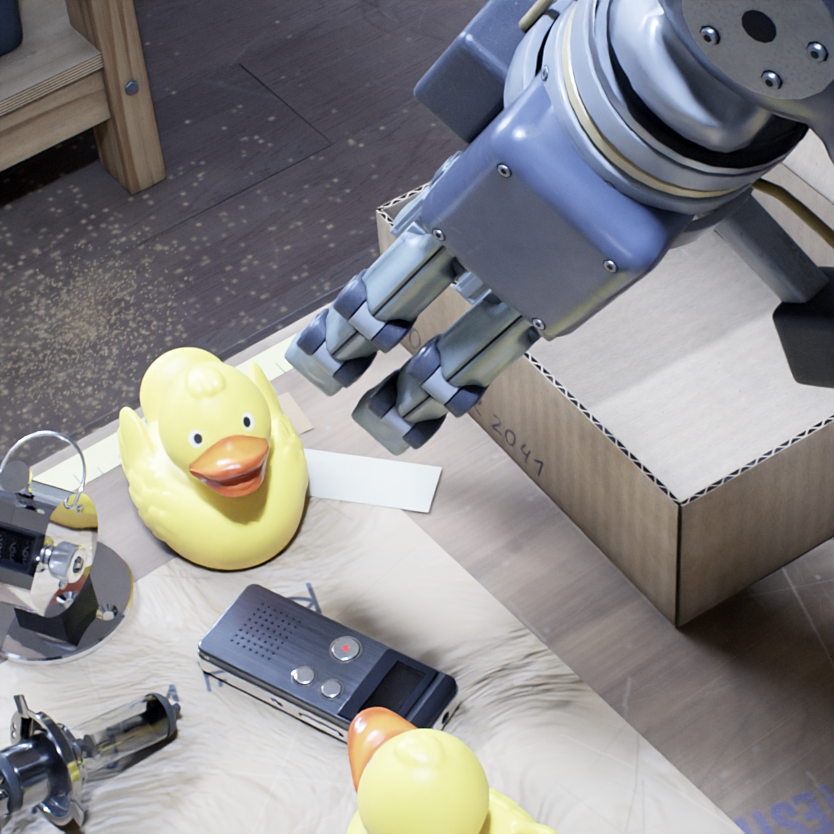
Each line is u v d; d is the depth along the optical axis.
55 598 0.818
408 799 0.692
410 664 0.800
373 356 0.660
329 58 2.499
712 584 0.816
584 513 0.846
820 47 0.456
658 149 0.520
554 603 0.834
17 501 0.806
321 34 2.532
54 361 2.188
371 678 0.797
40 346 2.204
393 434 0.676
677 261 0.955
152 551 0.866
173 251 2.289
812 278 0.567
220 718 0.807
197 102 2.459
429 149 2.375
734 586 0.826
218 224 2.314
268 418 0.831
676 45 0.497
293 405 0.915
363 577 0.848
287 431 0.863
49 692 0.820
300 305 2.219
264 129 2.418
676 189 0.534
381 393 0.659
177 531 0.844
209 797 0.783
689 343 0.920
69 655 0.827
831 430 0.799
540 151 0.535
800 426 0.884
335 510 0.873
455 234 0.572
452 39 2.508
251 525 0.837
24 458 2.099
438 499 0.874
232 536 0.837
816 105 0.473
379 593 0.842
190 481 0.842
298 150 2.389
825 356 0.563
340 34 2.529
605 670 0.811
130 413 0.855
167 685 0.819
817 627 0.818
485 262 0.573
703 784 0.774
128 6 2.205
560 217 0.540
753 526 0.808
